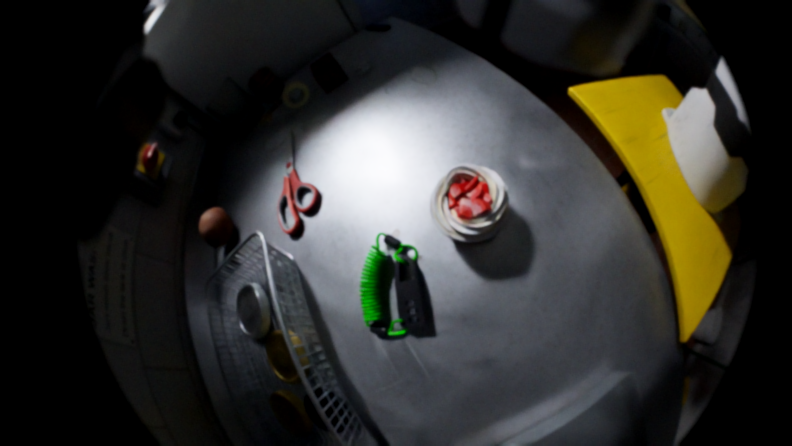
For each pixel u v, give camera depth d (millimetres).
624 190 262
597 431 84
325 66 292
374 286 189
